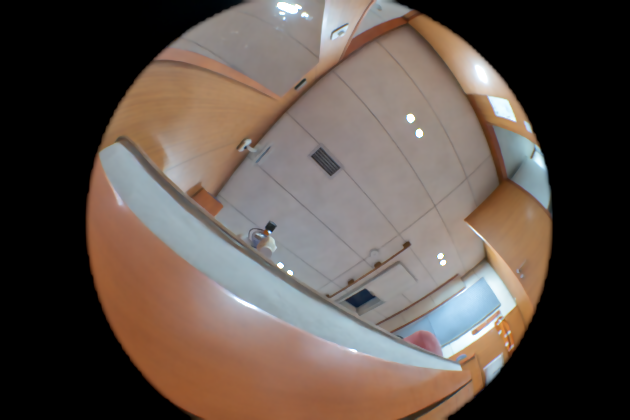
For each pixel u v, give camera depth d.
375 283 2.303
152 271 0.059
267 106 0.823
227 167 1.193
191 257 0.119
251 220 1.850
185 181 0.616
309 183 1.671
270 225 0.834
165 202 0.126
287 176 1.632
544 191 0.887
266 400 0.058
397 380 0.136
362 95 1.288
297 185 1.678
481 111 1.149
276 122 1.392
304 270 2.210
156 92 0.157
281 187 1.683
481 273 2.197
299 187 1.688
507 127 0.906
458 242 2.077
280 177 1.635
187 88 0.228
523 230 1.041
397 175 1.640
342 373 0.102
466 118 1.310
